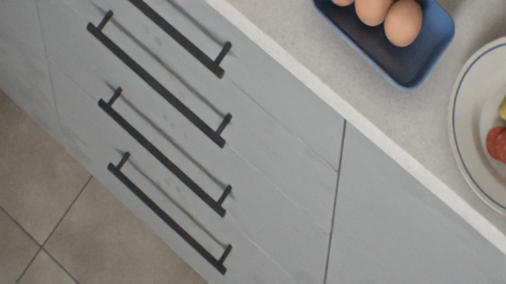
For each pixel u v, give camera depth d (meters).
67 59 2.055
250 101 1.685
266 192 1.830
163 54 1.784
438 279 1.623
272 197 1.826
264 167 1.782
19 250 2.376
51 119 2.294
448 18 1.484
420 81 1.447
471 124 1.444
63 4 1.925
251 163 1.804
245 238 1.994
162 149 2.006
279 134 1.685
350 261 1.775
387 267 1.705
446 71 1.488
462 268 1.560
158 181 2.106
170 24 1.629
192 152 1.929
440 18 1.492
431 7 1.495
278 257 1.948
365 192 1.616
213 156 1.883
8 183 2.432
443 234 1.540
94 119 2.138
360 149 1.555
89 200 2.420
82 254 2.375
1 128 2.479
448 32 1.482
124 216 2.408
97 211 2.411
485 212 1.416
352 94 1.473
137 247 2.383
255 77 1.632
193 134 1.884
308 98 1.568
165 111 1.904
